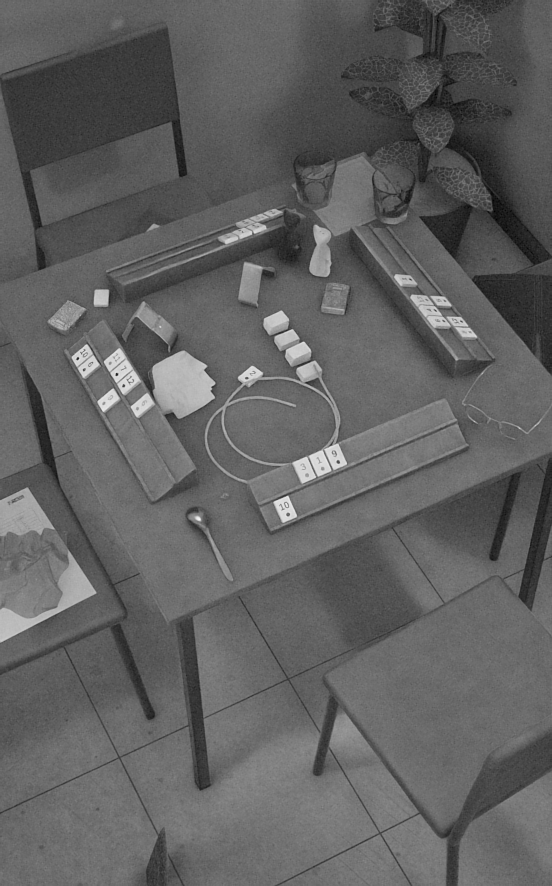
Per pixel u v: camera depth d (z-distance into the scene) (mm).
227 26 3616
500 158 3962
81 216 3502
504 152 3930
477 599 2855
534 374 2812
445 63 3702
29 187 3413
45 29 3375
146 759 3154
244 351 2856
